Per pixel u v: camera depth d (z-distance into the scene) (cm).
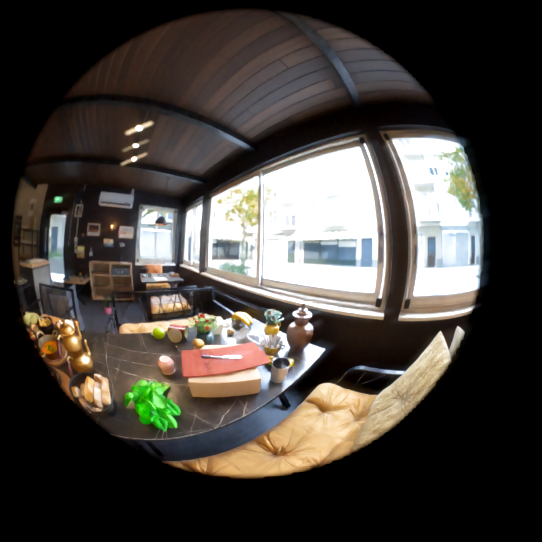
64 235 149.9
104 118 60.4
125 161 157.7
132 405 14.4
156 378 34.7
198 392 31.3
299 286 129.8
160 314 154.2
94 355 26.8
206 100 88.7
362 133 75.8
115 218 248.6
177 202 361.5
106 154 123.2
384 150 61.4
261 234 166.9
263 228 169.1
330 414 26.6
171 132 127.2
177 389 32.5
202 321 74.5
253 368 42.4
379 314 65.1
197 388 31.5
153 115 91.7
